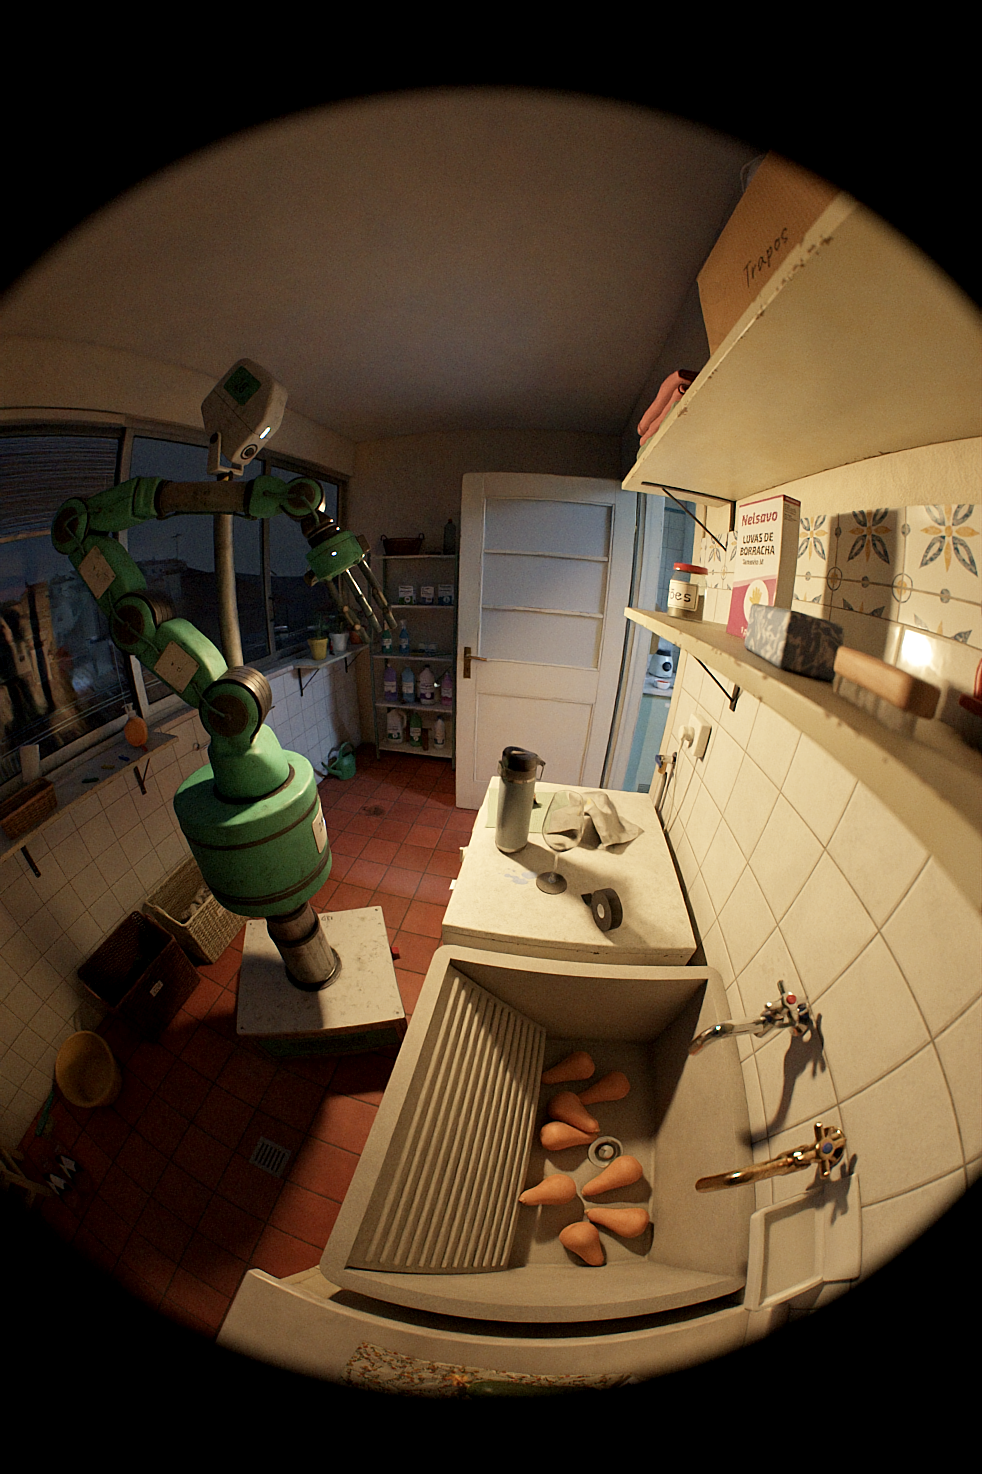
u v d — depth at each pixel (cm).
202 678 57.8
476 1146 36.2
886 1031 14.5
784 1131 19.2
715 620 78.5
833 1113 14.3
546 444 208.8
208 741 157.7
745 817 58.8
